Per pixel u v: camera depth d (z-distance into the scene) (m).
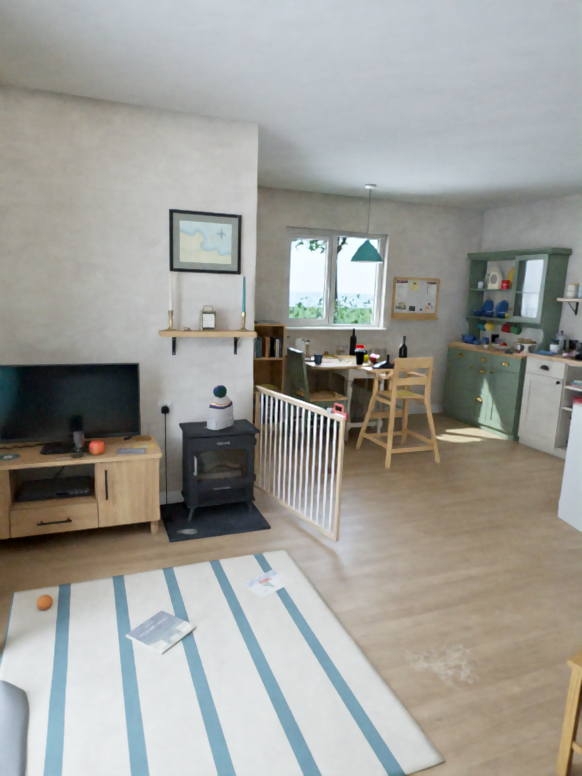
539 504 3.671
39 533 2.763
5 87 2.691
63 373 2.829
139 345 3.174
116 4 1.875
